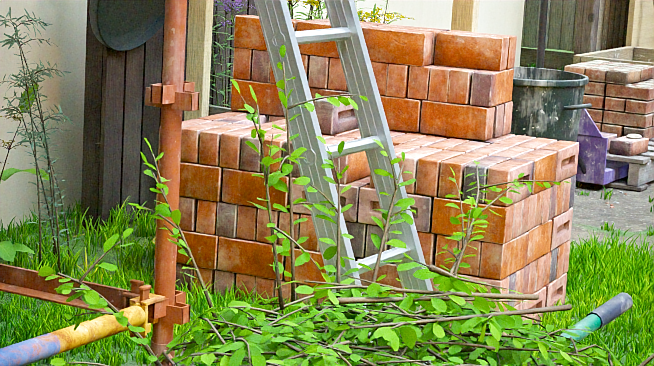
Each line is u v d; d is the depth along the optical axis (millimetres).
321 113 4741
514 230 4403
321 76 4998
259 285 4687
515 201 4384
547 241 4715
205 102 5675
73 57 5783
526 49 12191
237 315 1967
